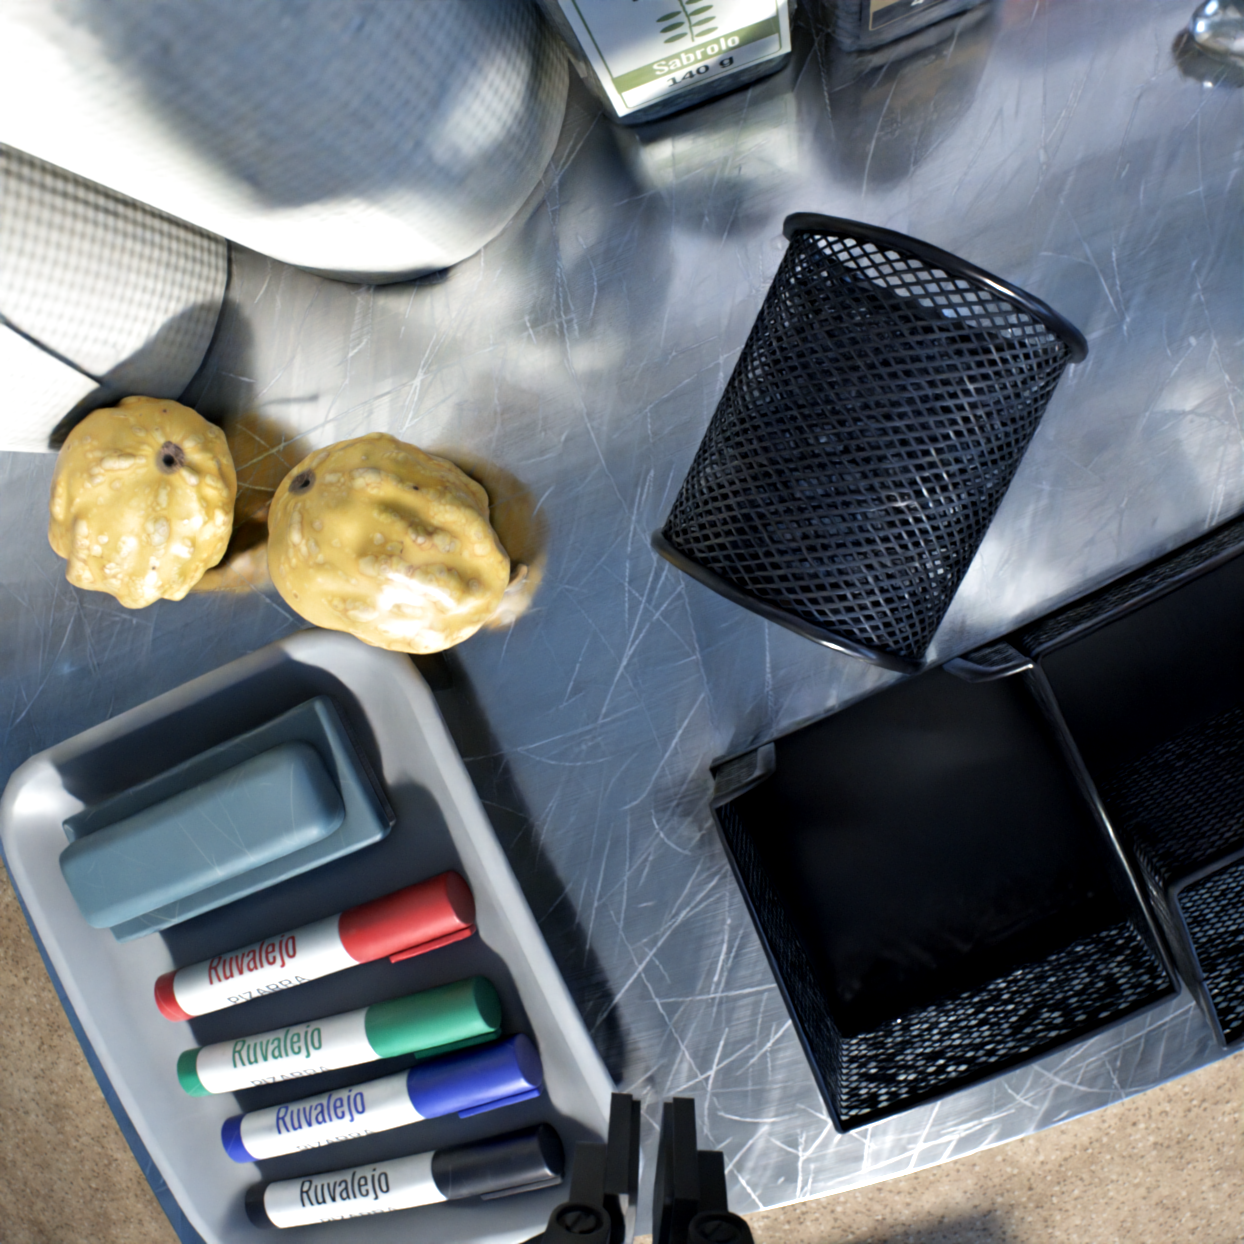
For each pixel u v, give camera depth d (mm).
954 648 321
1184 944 216
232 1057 359
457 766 337
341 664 357
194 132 213
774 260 334
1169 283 305
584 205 349
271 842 331
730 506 324
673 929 342
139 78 185
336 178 262
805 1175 331
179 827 339
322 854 348
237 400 379
